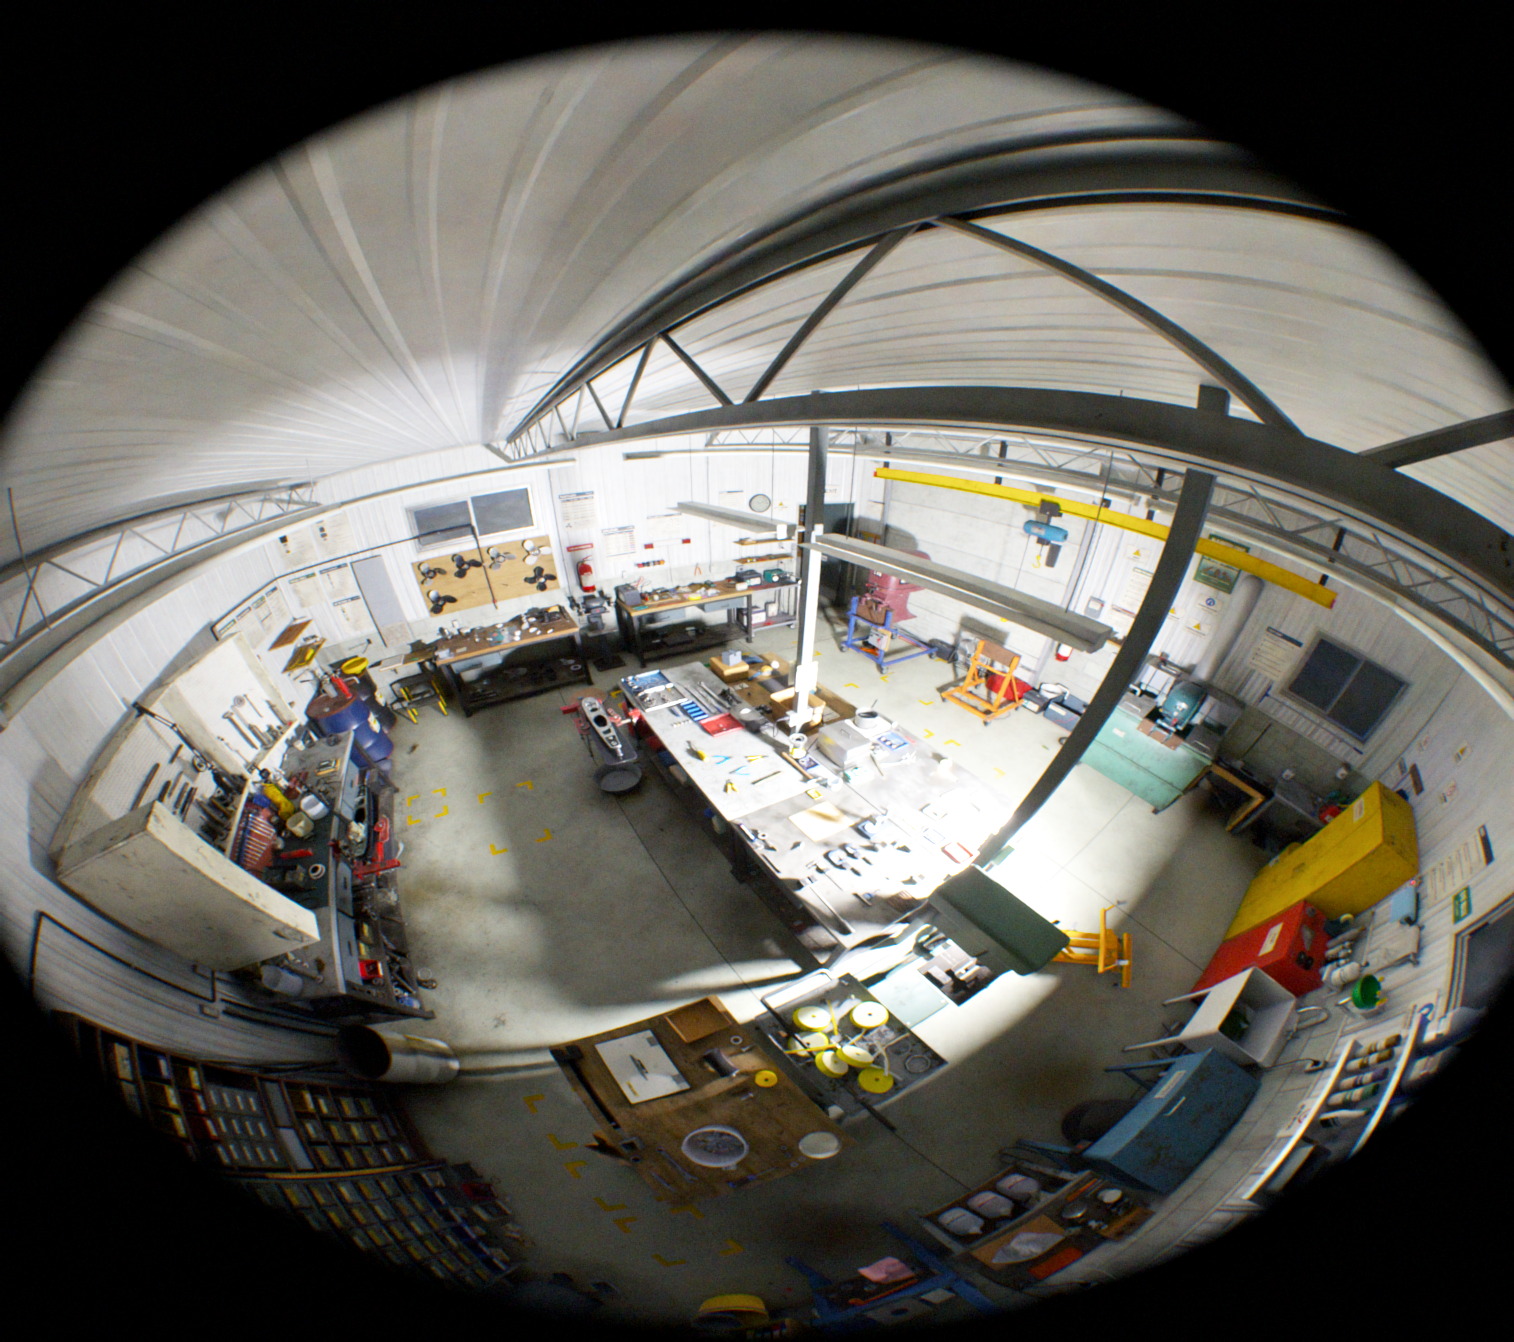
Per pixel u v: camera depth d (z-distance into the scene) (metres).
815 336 0.694
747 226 0.220
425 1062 1.097
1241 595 2.363
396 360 0.461
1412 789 1.021
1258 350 0.195
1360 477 0.074
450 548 3.830
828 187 0.137
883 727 2.958
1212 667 2.781
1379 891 0.775
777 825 2.277
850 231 0.203
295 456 1.063
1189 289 0.150
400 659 4.041
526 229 0.168
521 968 2.046
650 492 4.598
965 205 0.119
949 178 0.094
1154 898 2.349
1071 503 3.005
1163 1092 0.652
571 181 0.100
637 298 0.430
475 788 3.446
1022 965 0.994
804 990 2.065
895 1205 0.613
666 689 3.433
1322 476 0.094
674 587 5.485
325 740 2.660
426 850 2.777
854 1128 1.183
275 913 0.869
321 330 0.226
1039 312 0.369
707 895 2.694
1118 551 3.464
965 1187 0.661
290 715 2.238
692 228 0.221
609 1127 0.805
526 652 5.024
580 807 3.356
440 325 0.369
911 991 1.987
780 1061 1.625
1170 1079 0.718
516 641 4.199
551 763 3.803
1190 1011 1.402
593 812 3.318
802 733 2.906
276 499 2.417
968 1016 1.808
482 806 3.268
